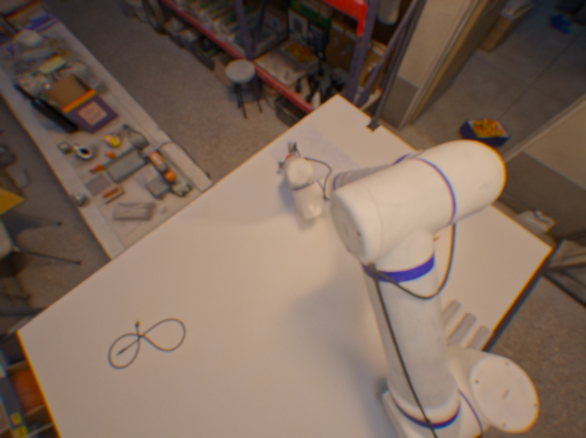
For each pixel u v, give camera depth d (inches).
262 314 35.94
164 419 31.36
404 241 13.09
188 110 98.58
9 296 67.81
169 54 112.29
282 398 31.92
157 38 117.05
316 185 35.43
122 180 49.07
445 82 86.27
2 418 40.23
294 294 36.92
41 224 80.57
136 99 101.68
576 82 99.36
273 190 43.94
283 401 31.79
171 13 113.61
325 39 76.09
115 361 34.04
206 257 39.47
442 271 37.70
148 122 54.95
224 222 41.76
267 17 88.39
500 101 96.41
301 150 47.18
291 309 36.11
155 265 39.16
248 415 31.31
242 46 86.69
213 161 88.64
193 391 32.46
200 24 93.42
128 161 51.12
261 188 44.16
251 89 92.79
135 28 120.53
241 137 92.59
